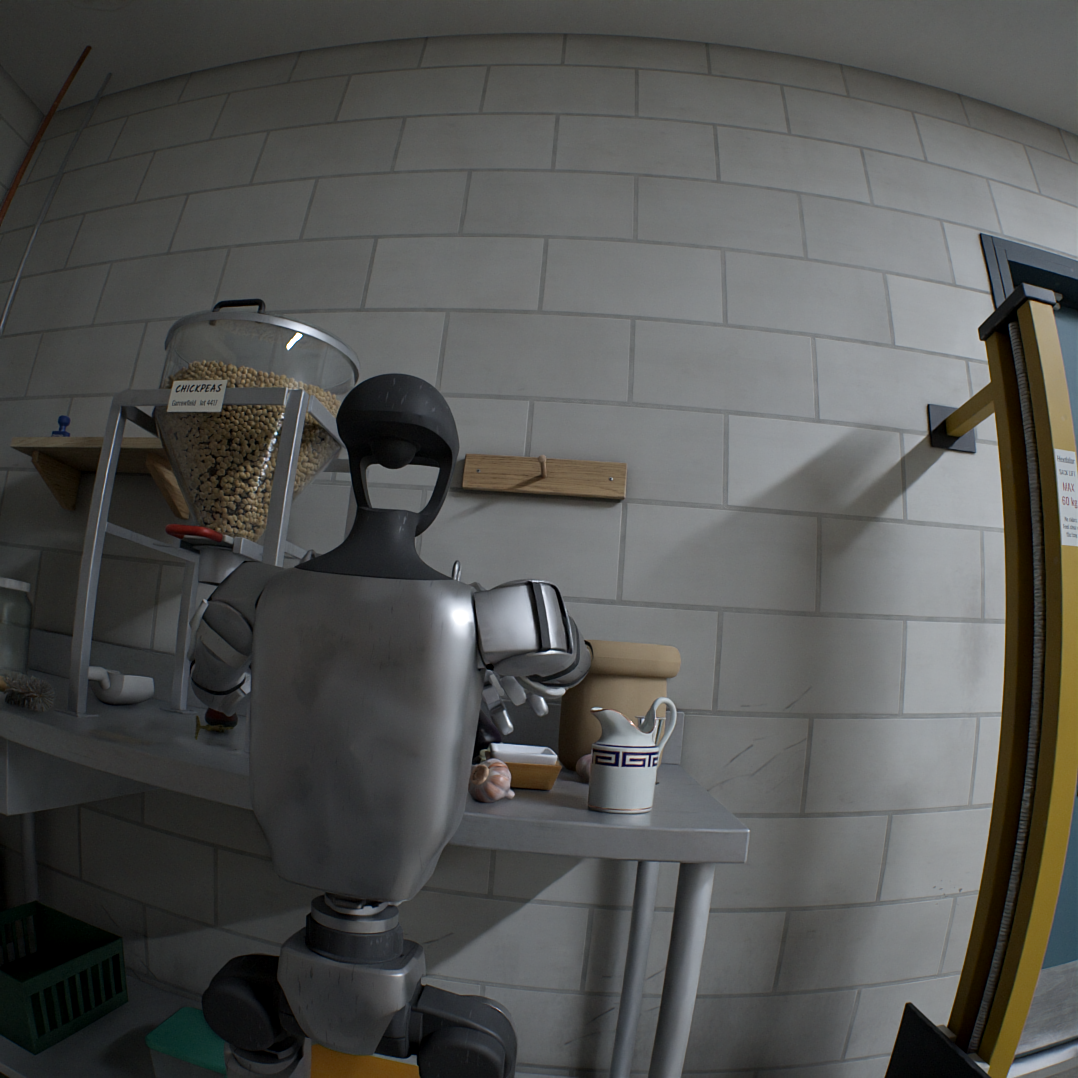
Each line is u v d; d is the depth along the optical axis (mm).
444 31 1732
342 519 1486
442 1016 578
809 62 1655
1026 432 1073
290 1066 607
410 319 1563
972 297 1486
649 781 814
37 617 1502
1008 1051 778
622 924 1291
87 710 1017
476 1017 588
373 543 647
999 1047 783
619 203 1586
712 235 1554
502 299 1556
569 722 1166
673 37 1687
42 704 874
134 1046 987
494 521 1462
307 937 607
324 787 586
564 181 1609
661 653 1156
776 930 1262
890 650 1354
